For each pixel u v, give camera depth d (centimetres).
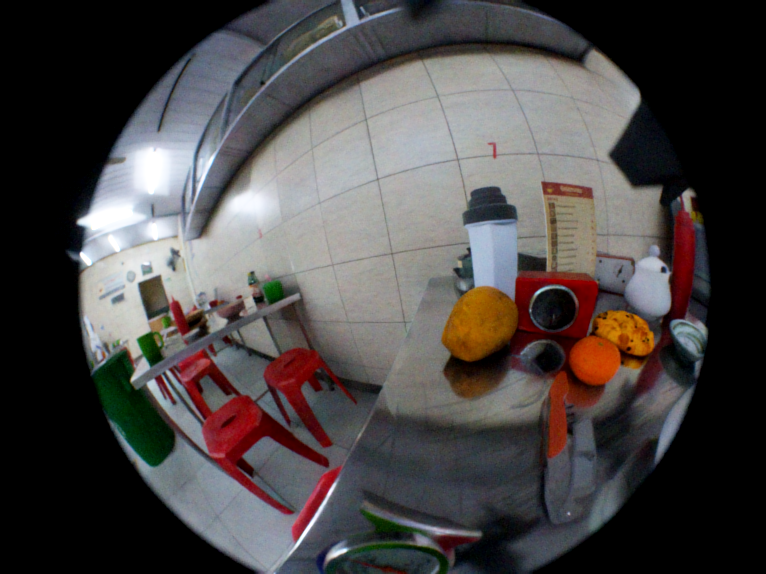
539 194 38.7
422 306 34.7
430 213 53.5
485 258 23.9
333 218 65.6
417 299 65.3
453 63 27.0
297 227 73.4
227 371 121.9
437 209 52.3
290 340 108.2
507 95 27.8
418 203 53.5
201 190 69.3
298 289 86.5
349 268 70.8
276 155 63.9
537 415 8.0
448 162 45.5
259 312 60.4
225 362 139.3
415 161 48.6
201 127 64.8
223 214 98.6
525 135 32.7
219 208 99.7
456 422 10.1
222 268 125.0
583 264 19.7
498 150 38.5
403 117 43.3
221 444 21.7
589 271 19.7
